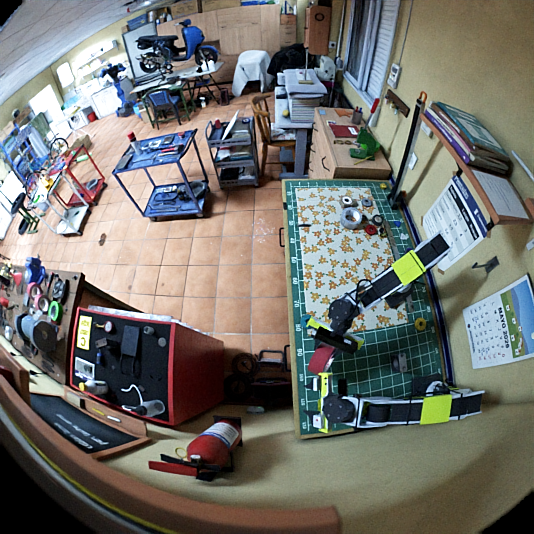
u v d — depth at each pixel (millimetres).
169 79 2873
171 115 3572
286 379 1395
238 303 1724
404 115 992
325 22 1506
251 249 1995
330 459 406
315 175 1878
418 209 1018
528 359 290
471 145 413
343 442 523
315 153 1806
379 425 335
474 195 613
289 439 606
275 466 383
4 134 1390
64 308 742
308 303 865
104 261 1873
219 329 1601
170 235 2065
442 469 186
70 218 2037
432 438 357
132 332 717
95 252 1926
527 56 173
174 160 1520
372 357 740
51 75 2412
